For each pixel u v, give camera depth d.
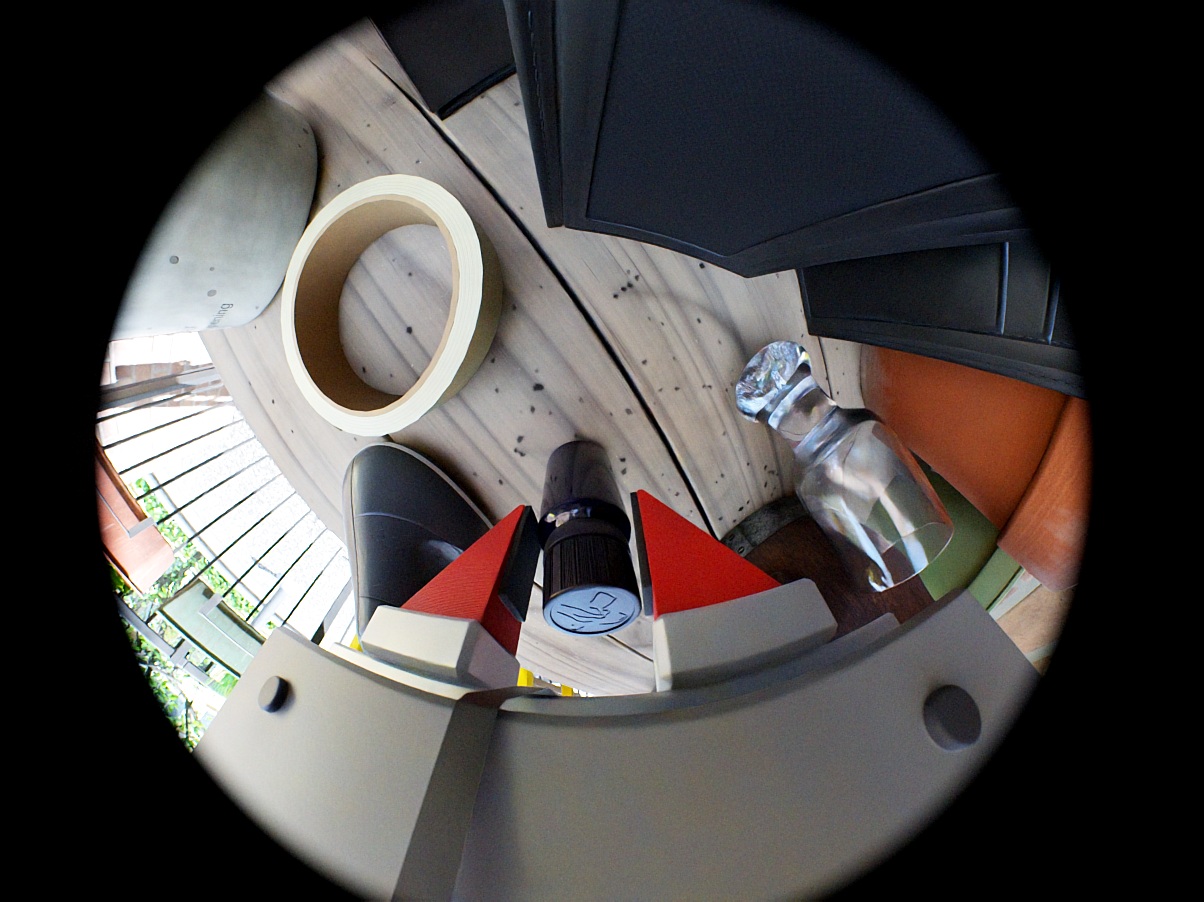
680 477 0.124
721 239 0.061
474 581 0.051
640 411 0.108
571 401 0.104
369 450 0.087
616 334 0.094
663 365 0.101
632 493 0.073
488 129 0.051
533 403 0.103
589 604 0.051
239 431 0.780
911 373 0.068
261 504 1.003
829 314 0.078
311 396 0.065
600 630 0.056
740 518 0.139
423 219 0.060
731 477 0.126
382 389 0.092
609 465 0.099
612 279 0.085
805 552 0.091
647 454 0.117
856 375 0.108
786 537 0.105
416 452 0.096
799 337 0.098
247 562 1.234
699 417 0.111
